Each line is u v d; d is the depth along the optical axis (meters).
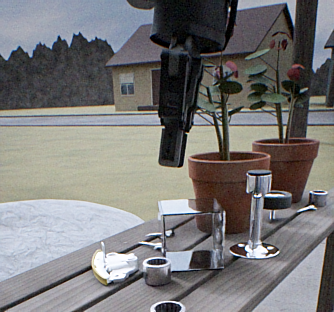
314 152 0.814
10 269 1.675
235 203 0.659
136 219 2.590
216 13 0.407
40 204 2.247
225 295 0.482
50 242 1.918
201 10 0.400
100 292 0.503
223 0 0.408
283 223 0.753
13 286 0.530
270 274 0.533
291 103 0.841
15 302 0.492
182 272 0.550
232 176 0.630
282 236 0.671
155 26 0.419
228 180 0.634
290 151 0.796
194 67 0.428
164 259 0.525
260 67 0.796
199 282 0.529
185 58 0.386
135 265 0.553
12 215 2.052
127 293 0.498
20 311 0.466
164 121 0.432
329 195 0.918
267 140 0.898
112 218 2.373
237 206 0.663
